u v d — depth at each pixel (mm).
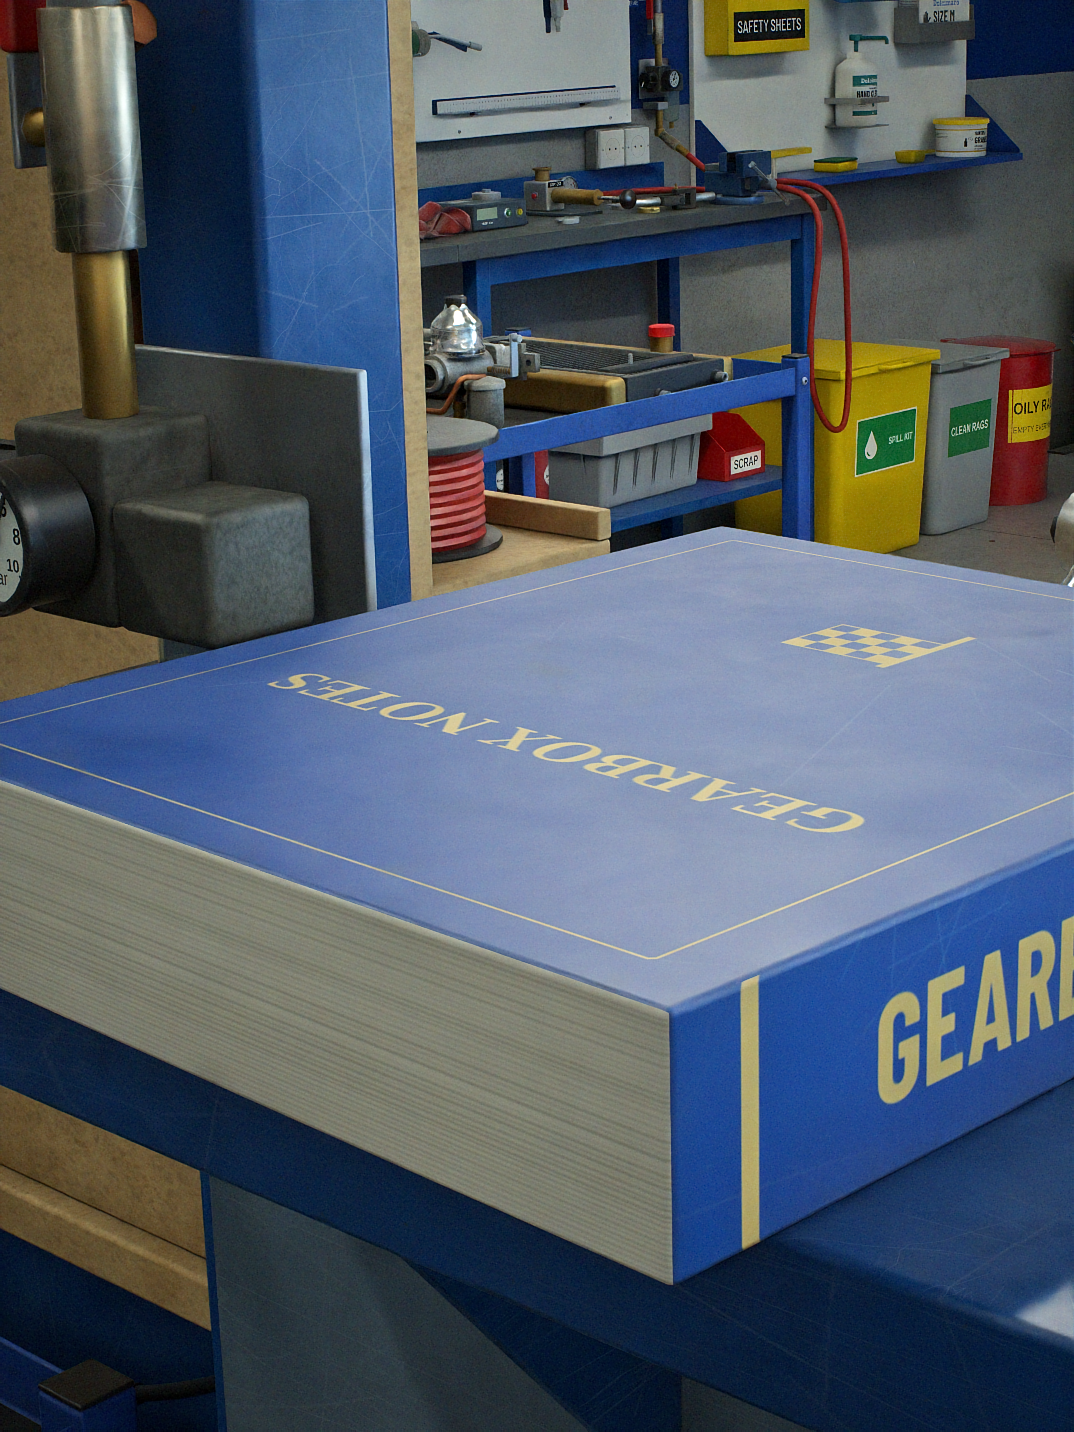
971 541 6664
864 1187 522
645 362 3630
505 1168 512
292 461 801
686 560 817
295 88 797
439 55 5721
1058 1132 545
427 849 559
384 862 552
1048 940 551
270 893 549
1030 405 7014
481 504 1052
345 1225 594
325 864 551
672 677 686
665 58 6297
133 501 777
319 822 578
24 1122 1218
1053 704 652
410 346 951
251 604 770
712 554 824
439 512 1030
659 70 6209
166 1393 1165
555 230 5410
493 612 759
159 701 677
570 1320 550
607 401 3529
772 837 560
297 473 801
